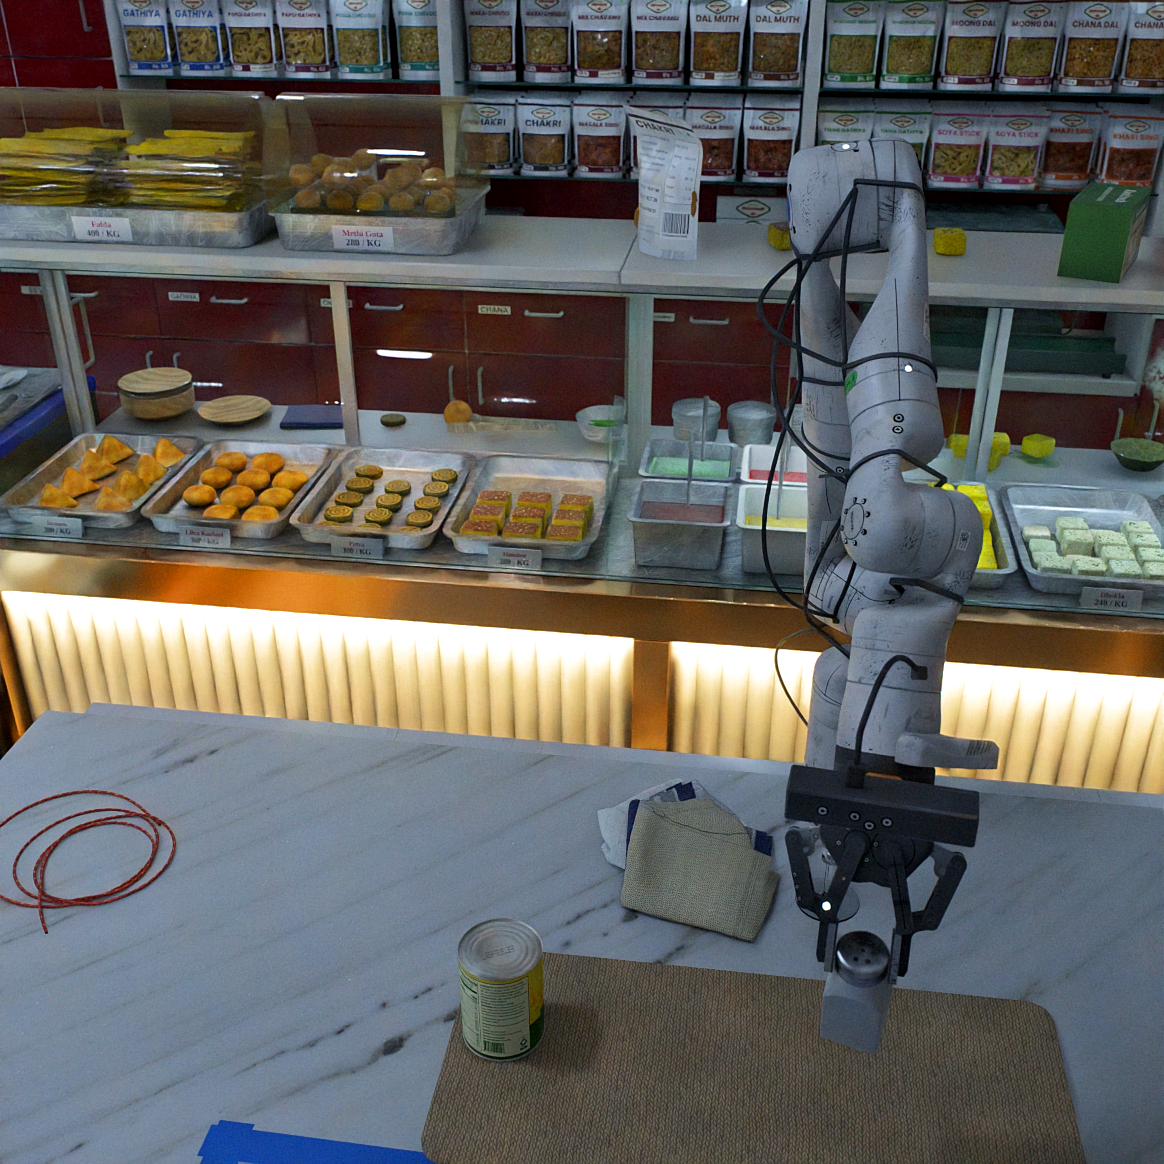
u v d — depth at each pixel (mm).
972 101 3398
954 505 955
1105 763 2114
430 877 1384
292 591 2151
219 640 2267
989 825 1456
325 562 2159
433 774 1541
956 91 3248
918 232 1040
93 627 2305
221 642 2269
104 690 2369
